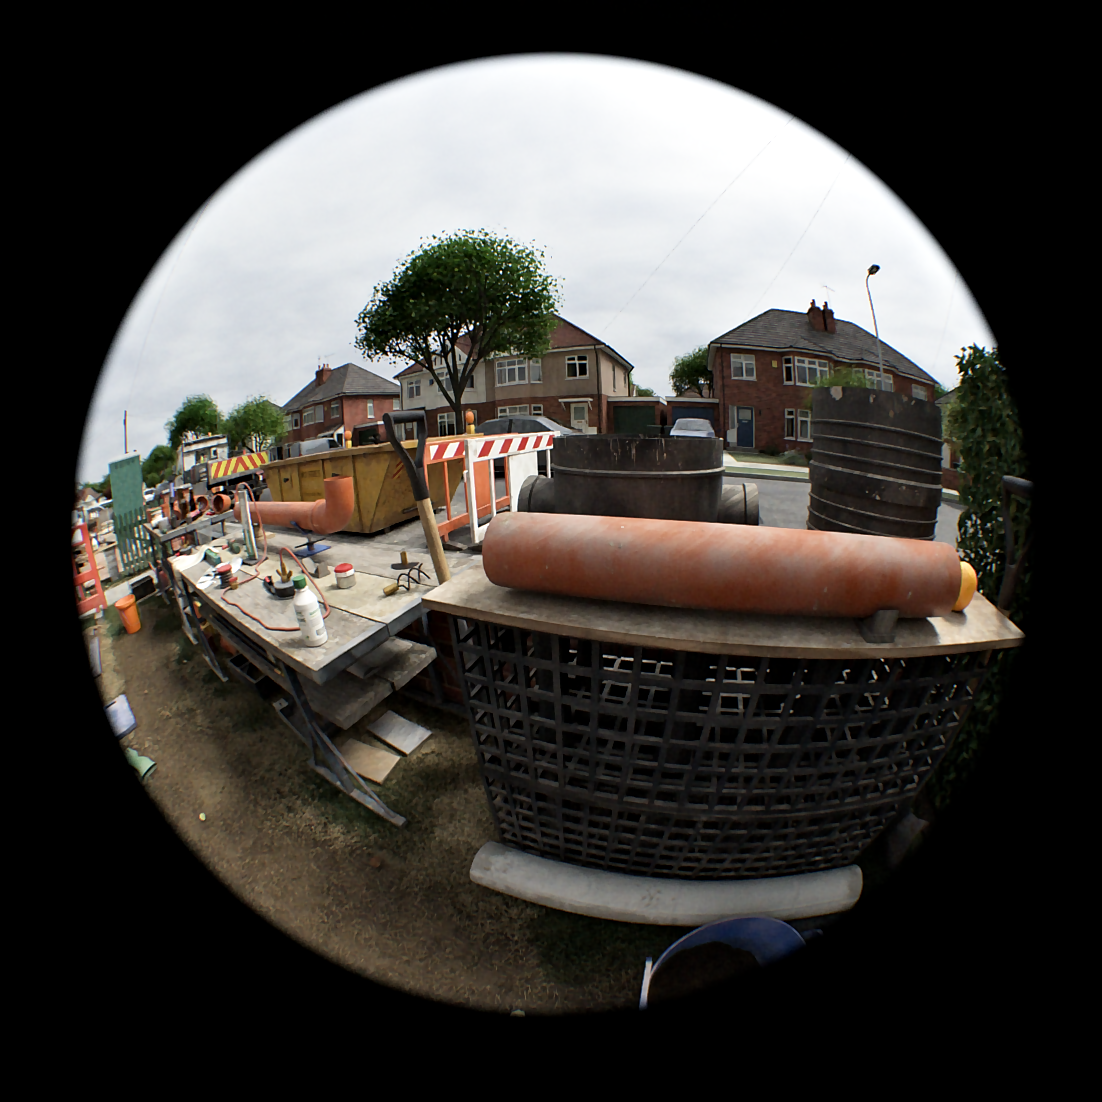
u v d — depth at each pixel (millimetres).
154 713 866
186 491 2813
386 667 1111
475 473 3973
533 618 497
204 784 675
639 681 498
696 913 452
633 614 494
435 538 956
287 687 953
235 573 1097
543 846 739
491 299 10197
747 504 603
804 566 372
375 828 802
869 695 686
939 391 21040
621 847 633
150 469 30996
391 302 8995
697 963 340
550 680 672
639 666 491
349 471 3814
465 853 769
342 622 798
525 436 3864
